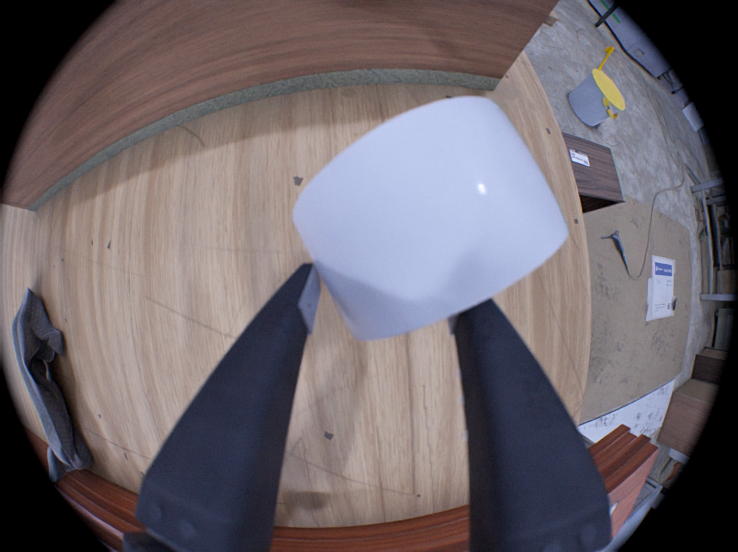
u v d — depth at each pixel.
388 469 0.167
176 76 0.112
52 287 0.158
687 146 1.005
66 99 0.067
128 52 0.070
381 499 0.167
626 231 0.924
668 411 0.926
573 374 0.173
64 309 0.159
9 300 0.151
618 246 0.920
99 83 0.077
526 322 0.172
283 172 0.169
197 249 0.166
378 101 0.171
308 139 0.169
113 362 0.161
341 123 0.170
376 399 0.168
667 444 0.793
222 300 0.166
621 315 0.915
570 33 0.962
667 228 0.945
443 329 0.170
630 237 0.925
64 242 0.160
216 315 0.166
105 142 0.138
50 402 0.119
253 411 0.054
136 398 0.162
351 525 0.166
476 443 0.052
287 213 0.168
